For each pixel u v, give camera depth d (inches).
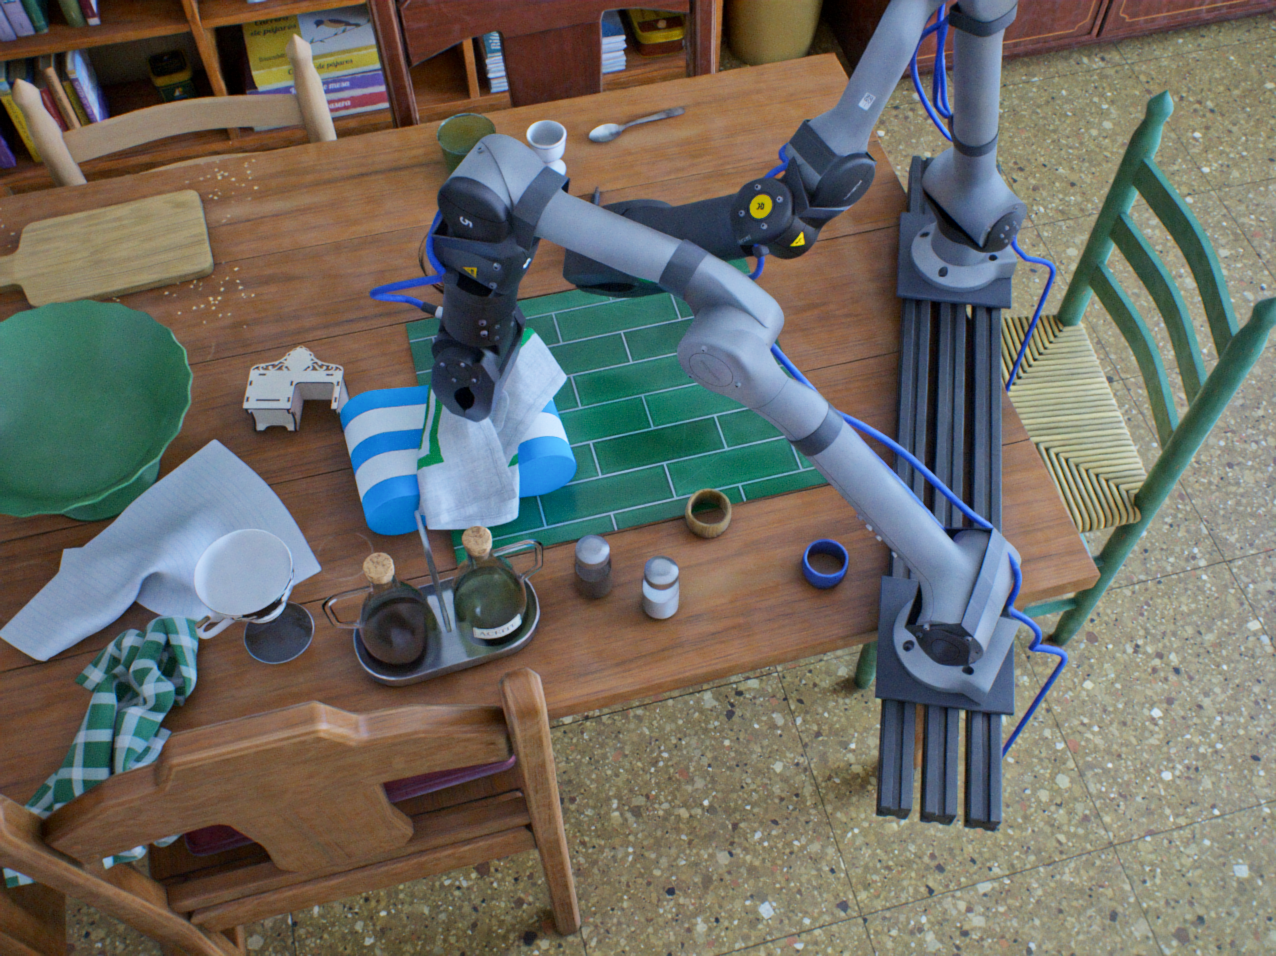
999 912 75.79
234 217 64.53
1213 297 61.45
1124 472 71.54
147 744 49.86
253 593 49.95
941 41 49.14
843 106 48.16
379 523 53.72
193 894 55.87
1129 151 65.87
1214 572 87.91
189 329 60.75
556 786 53.43
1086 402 73.97
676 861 77.16
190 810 43.80
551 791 52.91
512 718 43.07
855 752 80.87
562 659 52.06
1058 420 73.13
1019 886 76.60
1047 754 80.94
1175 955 74.61
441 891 76.08
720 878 76.66
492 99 108.31
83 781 48.03
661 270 39.95
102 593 52.97
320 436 57.64
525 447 53.90
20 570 53.93
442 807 60.70
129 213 63.85
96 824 42.48
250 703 50.92
